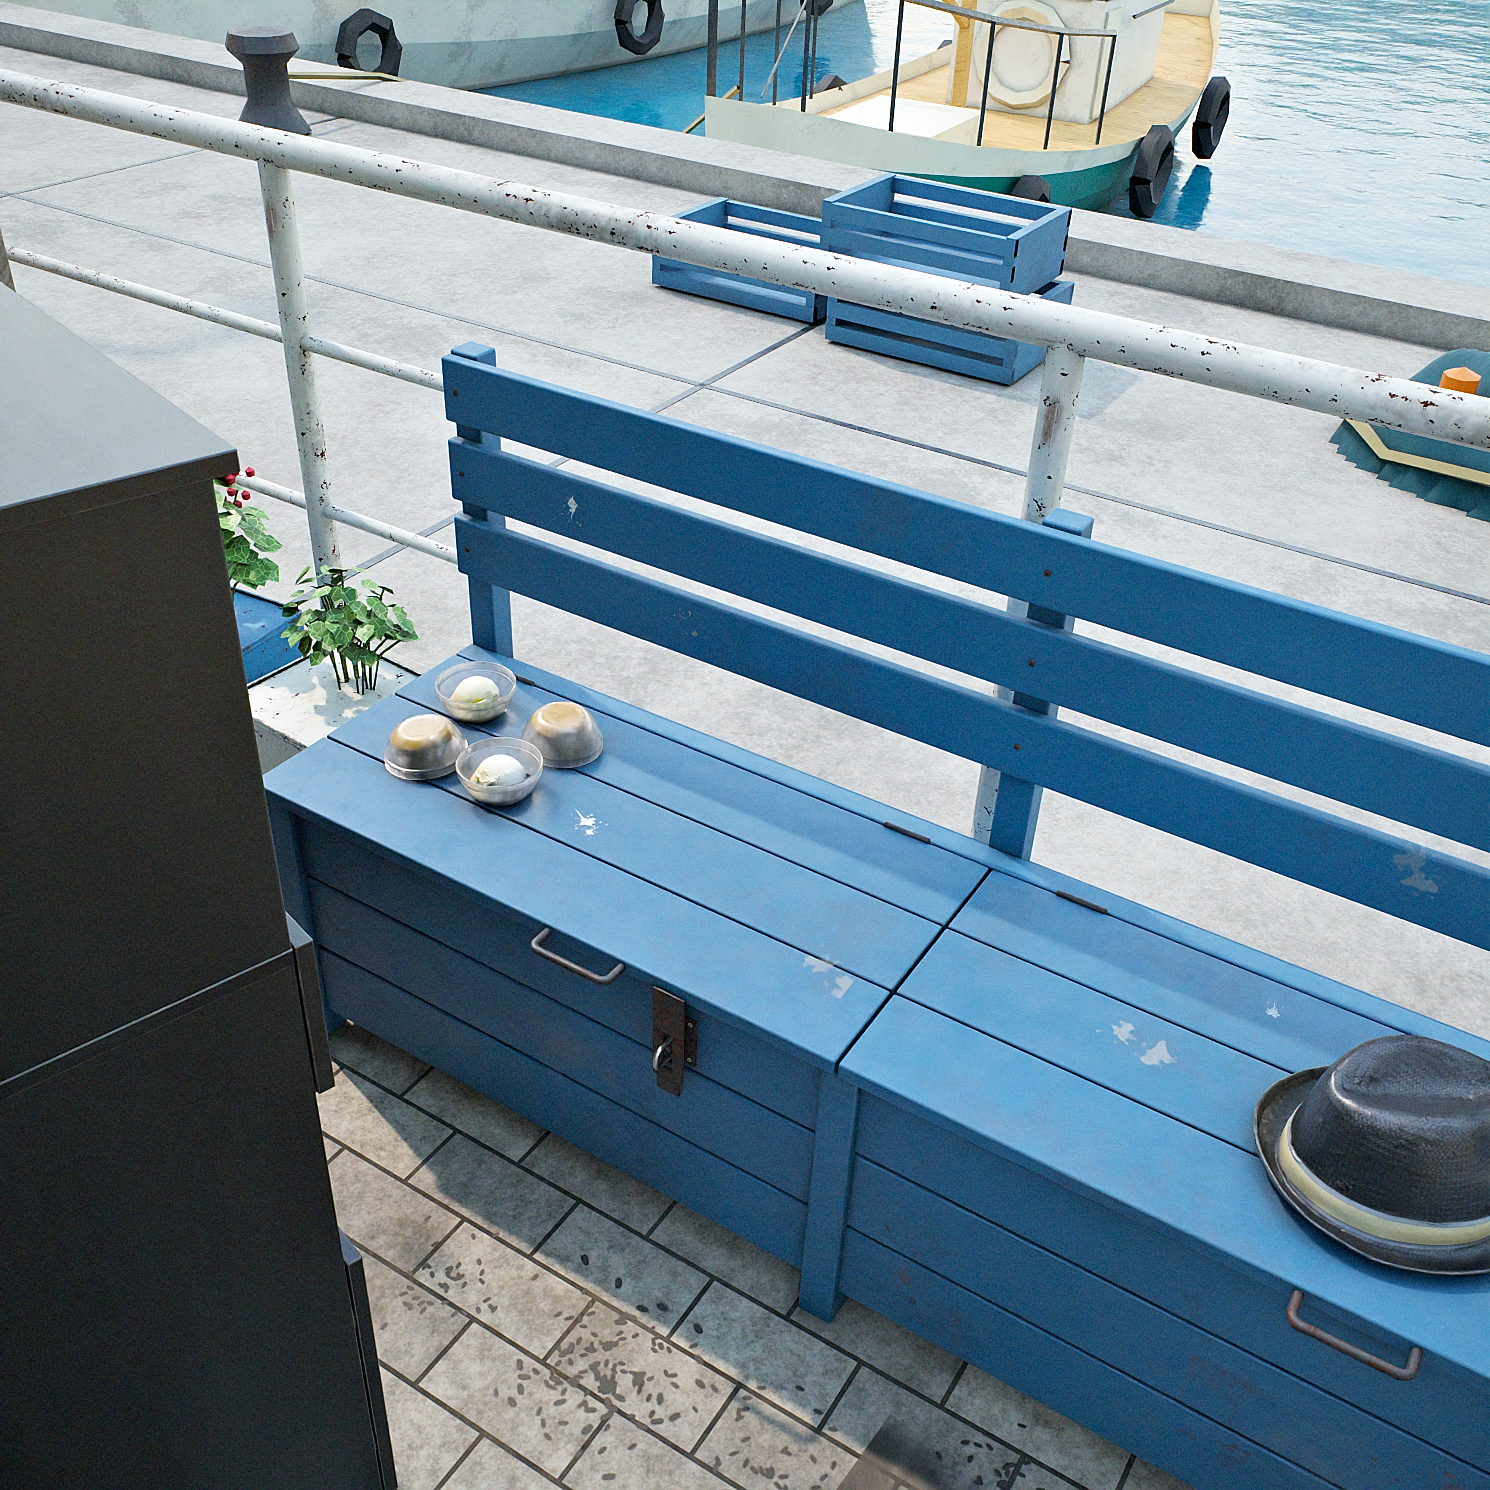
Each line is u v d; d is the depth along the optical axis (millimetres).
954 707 1697
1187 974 1618
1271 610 1438
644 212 1835
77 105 2258
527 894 1683
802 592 1737
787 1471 1588
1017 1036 1532
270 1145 1173
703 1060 1643
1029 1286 1527
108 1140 1060
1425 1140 1295
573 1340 1705
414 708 1982
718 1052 1622
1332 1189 1346
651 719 1983
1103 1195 1376
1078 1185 1388
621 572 1885
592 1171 1902
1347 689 1435
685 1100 1697
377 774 1858
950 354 4262
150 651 911
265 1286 1243
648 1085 1723
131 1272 1133
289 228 2167
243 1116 1139
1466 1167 1301
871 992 1576
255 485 2482
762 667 1826
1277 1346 1377
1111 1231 1424
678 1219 1847
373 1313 1724
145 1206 1113
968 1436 1629
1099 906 1698
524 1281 1766
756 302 4645
